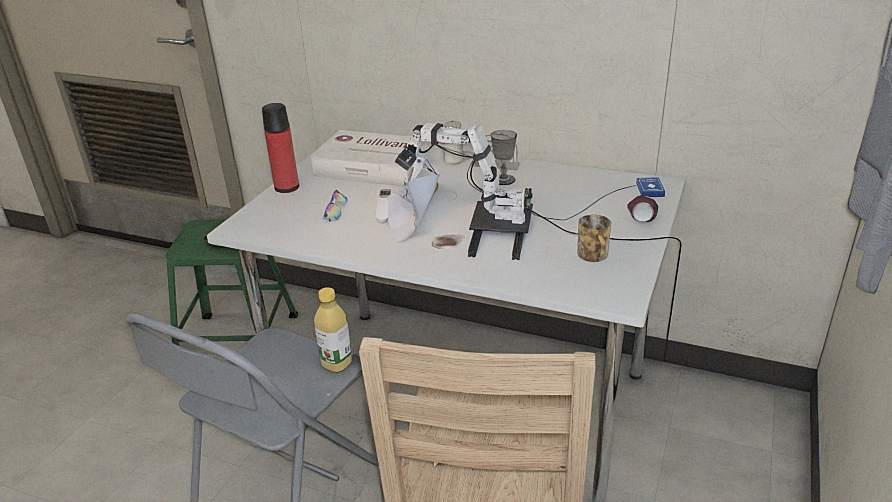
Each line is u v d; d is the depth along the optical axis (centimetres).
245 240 206.7
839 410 200.3
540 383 129.9
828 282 233.1
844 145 211.3
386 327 293.5
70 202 359.9
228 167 299.5
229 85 280.3
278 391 169.2
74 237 362.7
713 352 260.8
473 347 281.1
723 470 227.6
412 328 292.3
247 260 216.3
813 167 217.3
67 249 353.2
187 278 328.4
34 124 337.2
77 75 315.6
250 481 230.3
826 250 228.2
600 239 184.6
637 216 205.5
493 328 290.5
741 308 248.6
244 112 284.1
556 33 225.1
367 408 255.4
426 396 192.9
